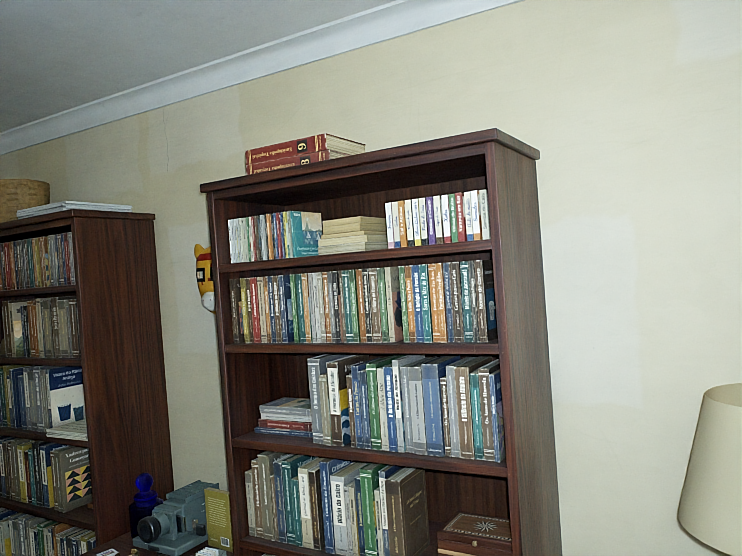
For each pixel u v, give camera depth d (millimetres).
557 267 1519
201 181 2130
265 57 1914
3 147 2721
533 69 1526
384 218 1575
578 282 1494
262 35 1805
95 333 2006
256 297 1630
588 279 1482
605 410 1475
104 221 2059
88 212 1996
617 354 1456
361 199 1771
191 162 2151
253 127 1999
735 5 1300
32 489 2221
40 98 2226
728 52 1311
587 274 1483
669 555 1416
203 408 2176
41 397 2163
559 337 1524
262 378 1780
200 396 2181
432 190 1655
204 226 2132
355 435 1490
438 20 1635
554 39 1497
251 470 1696
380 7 1660
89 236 2007
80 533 2147
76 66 1940
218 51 1904
